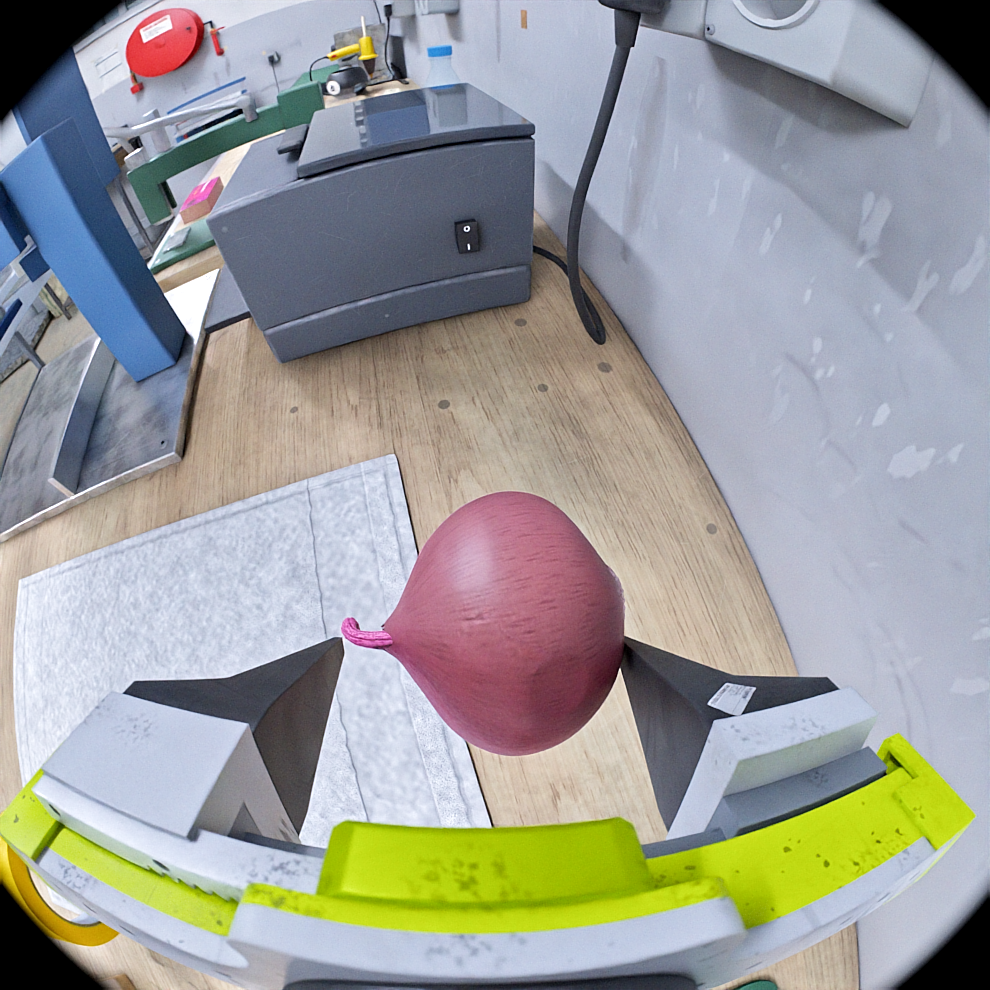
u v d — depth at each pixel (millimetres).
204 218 538
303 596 269
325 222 257
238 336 392
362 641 120
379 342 373
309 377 358
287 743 80
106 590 268
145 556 282
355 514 294
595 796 214
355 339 361
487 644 102
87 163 175
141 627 255
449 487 305
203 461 323
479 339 369
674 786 81
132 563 279
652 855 57
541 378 347
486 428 326
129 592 268
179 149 370
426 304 352
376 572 276
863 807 50
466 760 224
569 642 102
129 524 298
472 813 210
